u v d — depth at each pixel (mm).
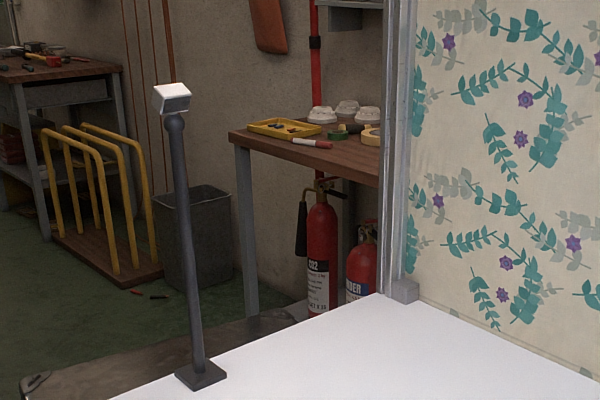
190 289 977
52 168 3468
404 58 1113
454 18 1047
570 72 928
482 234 1128
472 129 1082
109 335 2756
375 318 1226
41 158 4009
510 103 1015
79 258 3449
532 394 1009
